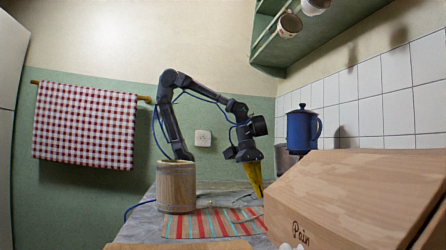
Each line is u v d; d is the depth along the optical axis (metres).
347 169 0.397
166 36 1.132
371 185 0.321
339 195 0.337
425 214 0.231
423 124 0.554
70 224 0.655
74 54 0.831
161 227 0.427
